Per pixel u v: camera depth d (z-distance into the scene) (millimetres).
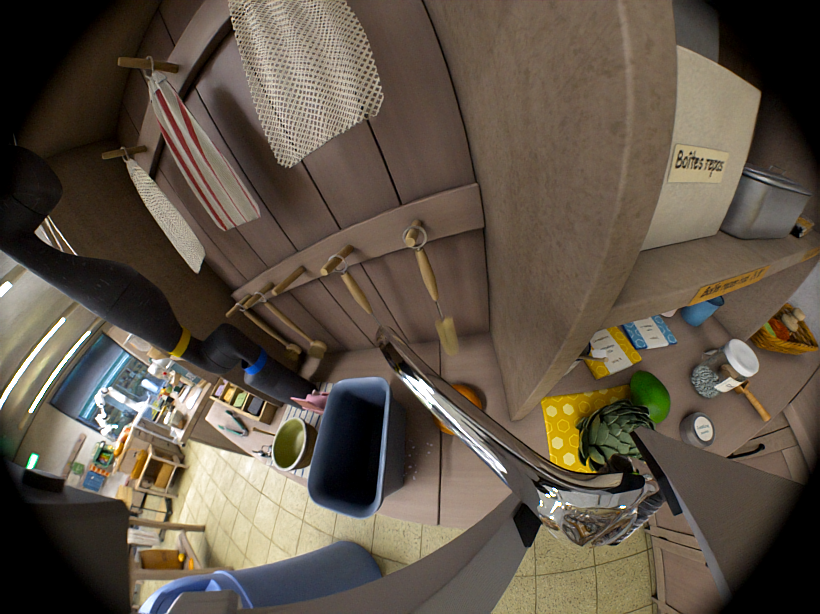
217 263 325
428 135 165
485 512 183
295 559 348
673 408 135
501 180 123
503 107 70
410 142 173
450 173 197
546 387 140
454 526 181
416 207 220
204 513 709
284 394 377
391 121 155
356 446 286
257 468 1076
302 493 877
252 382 315
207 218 237
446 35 69
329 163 192
